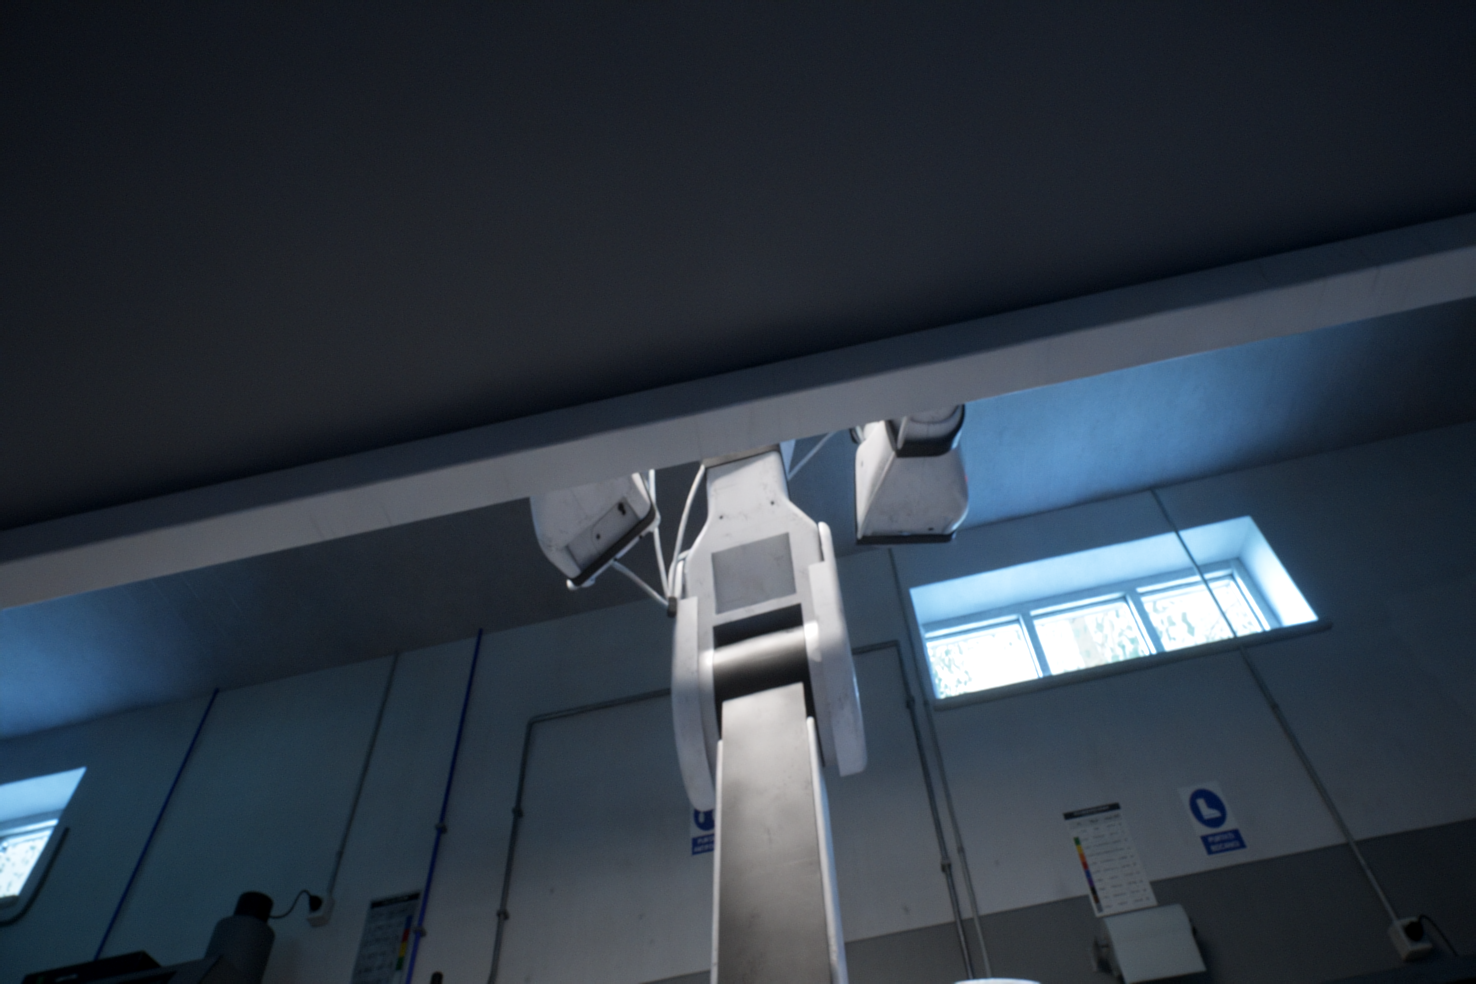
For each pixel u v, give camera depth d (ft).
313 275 1.935
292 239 1.885
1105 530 11.683
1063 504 12.032
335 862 10.278
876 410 2.122
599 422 2.120
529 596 12.102
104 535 2.152
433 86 1.735
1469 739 8.918
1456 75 1.909
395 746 11.374
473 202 1.875
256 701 12.373
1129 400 11.103
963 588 11.693
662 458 2.146
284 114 1.739
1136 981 7.573
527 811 10.353
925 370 2.069
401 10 1.653
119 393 2.057
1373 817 8.569
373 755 11.339
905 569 11.852
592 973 8.922
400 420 2.170
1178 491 11.921
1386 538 10.782
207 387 2.069
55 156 1.745
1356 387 11.315
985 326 2.121
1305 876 8.317
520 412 2.189
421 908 9.614
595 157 1.843
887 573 11.861
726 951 2.132
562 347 2.095
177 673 12.321
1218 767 9.194
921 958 8.444
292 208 1.847
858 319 2.124
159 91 1.695
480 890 9.773
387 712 11.792
